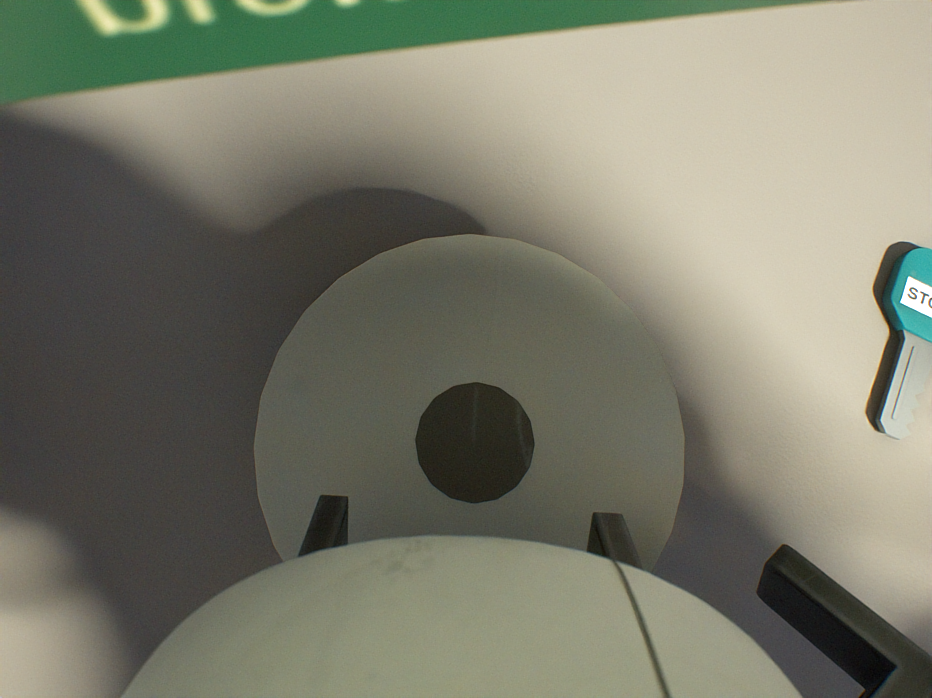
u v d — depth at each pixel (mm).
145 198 154
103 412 144
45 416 143
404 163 160
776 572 96
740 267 162
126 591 138
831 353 160
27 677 134
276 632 54
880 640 85
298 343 119
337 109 161
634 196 163
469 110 164
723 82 171
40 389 144
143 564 139
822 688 145
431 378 120
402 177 159
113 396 145
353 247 155
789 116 171
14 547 138
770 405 156
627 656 51
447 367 120
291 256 154
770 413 156
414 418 118
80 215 152
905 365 157
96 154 155
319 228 156
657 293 159
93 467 142
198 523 142
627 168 164
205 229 153
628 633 54
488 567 60
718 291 160
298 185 157
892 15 179
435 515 116
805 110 171
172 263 151
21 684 133
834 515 153
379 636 51
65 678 134
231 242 153
